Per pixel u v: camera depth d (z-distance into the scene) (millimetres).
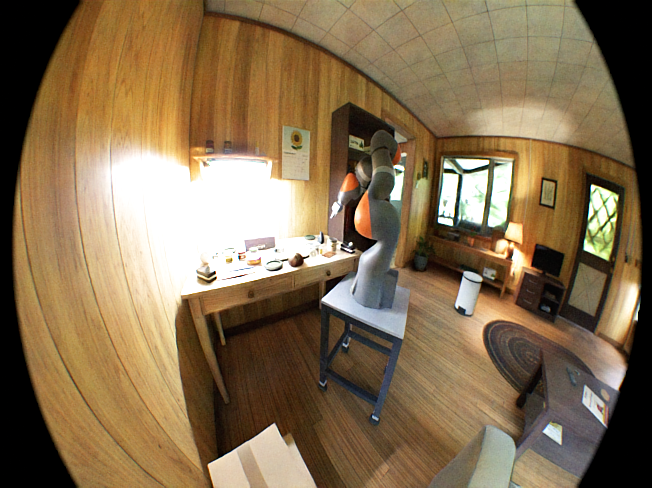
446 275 2734
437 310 1808
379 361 1222
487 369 963
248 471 299
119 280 215
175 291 572
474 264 2584
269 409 849
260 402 879
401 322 680
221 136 999
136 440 124
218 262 905
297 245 1264
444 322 1599
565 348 667
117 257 215
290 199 1437
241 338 1339
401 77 1494
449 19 632
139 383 208
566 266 1052
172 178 606
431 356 1218
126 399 146
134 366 209
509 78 787
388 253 739
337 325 1606
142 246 338
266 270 861
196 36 617
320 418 836
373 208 721
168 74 398
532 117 996
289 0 723
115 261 206
